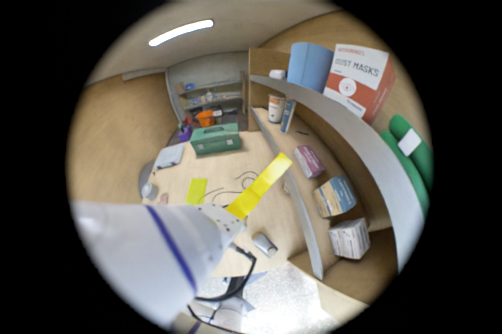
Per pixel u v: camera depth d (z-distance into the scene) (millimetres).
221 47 649
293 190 315
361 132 74
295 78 232
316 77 184
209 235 69
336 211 193
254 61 443
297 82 237
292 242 419
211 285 564
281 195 605
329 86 148
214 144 755
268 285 599
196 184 636
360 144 80
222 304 159
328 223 242
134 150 602
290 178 329
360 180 283
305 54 139
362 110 91
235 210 222
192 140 676
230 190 626
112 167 299
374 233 112
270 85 314
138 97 501
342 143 376
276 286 578
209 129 714
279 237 445
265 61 447
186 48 403
